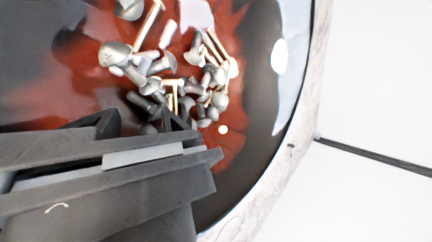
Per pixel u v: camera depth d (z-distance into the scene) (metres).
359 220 0.631
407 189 0.636
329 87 0.716
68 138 0.055
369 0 0.444
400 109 0.570
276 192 0.774
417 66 0.463
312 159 0.931
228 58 0.207
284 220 0.753
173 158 0.067
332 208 0.702
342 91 0.684
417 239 0.529
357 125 0.744
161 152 0.069
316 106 0.794
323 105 0.809
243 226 0.582
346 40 0.547
